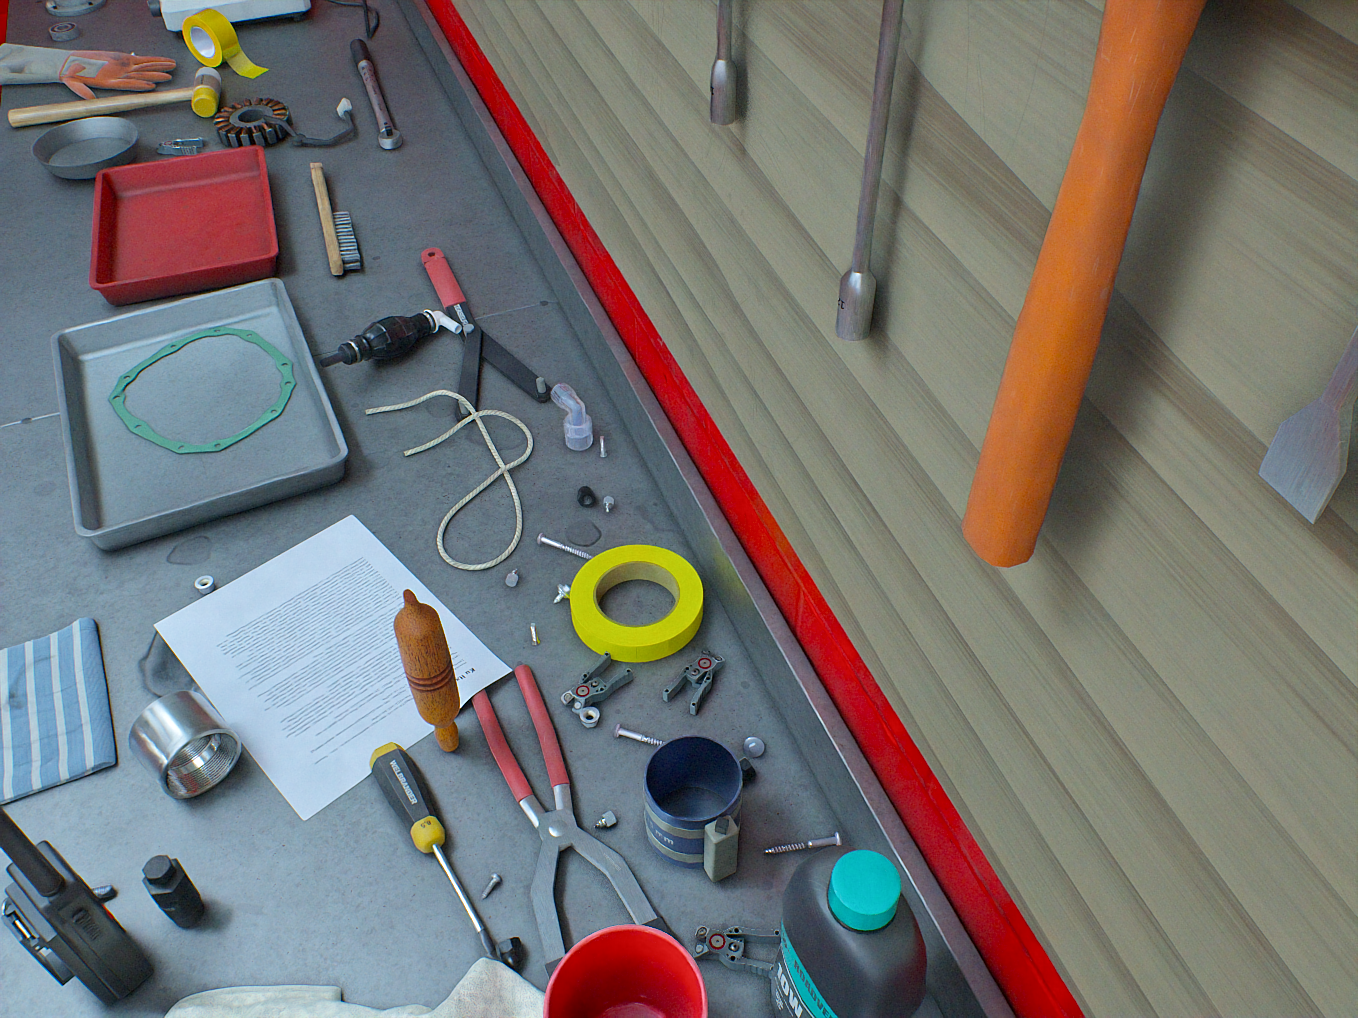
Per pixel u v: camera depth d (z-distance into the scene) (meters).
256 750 0.974
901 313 0.602
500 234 1.545
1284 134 0.344
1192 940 0.502
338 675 1.029
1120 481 0.465
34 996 0.828
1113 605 0.492
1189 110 0.377
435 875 0.893
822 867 0.675
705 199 0.839
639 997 0.811
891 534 0.688
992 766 0.643
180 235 1.546
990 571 0.586
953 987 0.778
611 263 1.211
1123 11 0.342
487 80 1.589
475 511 1.175
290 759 0.968
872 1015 0.654
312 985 0.833
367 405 1.295
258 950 0.852
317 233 1.552
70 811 0.935
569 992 0.762
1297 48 0.332
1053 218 0.402
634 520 1.164
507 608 1.083
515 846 0.910
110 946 0.782
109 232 1.532
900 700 0.743
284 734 0.985
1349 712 0.381
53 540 1.151
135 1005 0.824
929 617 0.669
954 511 0.605
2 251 1.528
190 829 0.923
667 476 1.146
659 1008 0.808
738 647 1.048
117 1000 0.826
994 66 0.470
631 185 1.008
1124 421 0.452
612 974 0.791
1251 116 0.354
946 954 0.774
